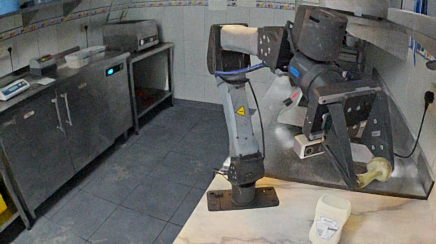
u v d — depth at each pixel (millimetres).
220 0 2909
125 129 2696
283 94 1480
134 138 2840
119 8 3161
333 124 326
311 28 350
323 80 358
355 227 641
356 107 325
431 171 733
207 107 3517
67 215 1780
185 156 2568
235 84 663
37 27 2064
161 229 1762
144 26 2843
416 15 333
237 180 661
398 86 1309
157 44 3157
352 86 334
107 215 1835
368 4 1265
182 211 1930
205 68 3310
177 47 3309
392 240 582
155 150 2646
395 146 1000
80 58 2078
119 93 2512
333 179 830
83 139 2084
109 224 1758
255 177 668
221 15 2983
